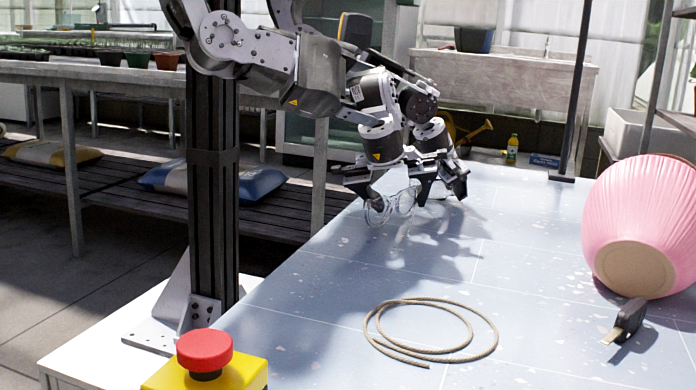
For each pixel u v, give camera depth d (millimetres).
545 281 699
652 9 17170
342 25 2147
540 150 4046
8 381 1454
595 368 512
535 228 896
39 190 2313
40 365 820
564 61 3719
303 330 552
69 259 2248
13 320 1757
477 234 852
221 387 371
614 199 652
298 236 1992
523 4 5071
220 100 813
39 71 2043
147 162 2845
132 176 2585
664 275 616
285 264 701
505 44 5222
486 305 628
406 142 3722
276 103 1792
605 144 2745
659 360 529
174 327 943
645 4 4725
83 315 1835
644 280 636
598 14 4880
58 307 1869
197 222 892
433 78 3535
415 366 503
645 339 568
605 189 668
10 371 1497
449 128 3824
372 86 719
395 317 589
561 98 3314
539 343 553
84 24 4384
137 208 2158
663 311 633
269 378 471
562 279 708
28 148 2646
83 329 1752
